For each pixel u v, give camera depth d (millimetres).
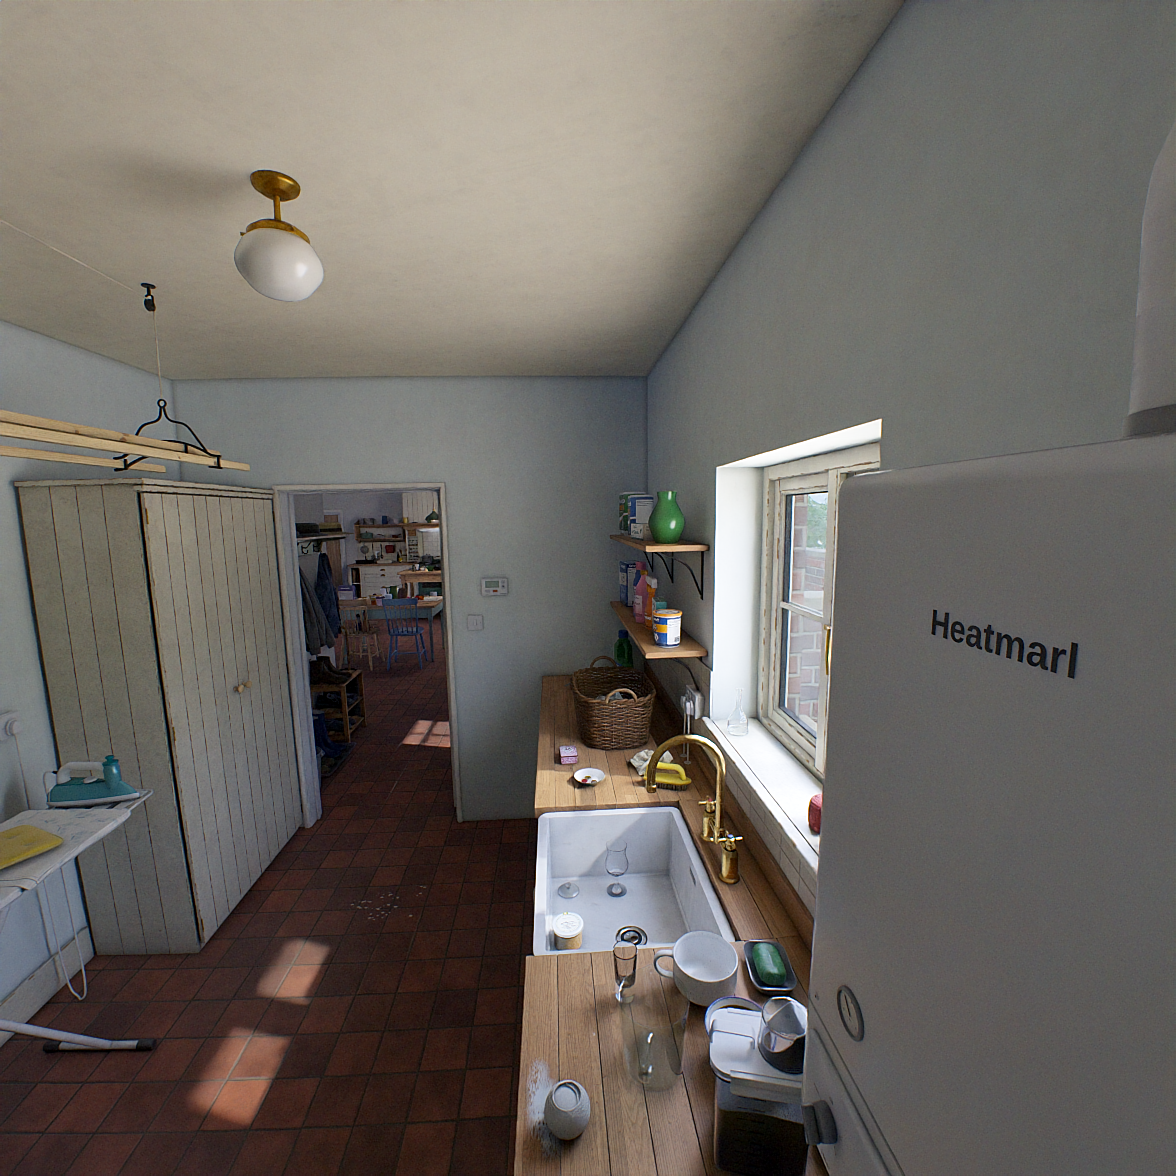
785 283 1208
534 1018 977
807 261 1100
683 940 1070
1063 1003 263
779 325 1248
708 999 966
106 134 992
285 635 3006
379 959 2199
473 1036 1858
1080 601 255
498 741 3187
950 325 709
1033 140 567
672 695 2475
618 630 3146
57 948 1978
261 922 2402
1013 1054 293
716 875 1372
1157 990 218
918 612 376
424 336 2244
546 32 816
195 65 848
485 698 3147
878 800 427
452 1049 1810
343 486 2920
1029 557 284
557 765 2007
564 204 1299
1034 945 281
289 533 3014
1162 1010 216
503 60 869
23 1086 1635
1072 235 530
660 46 845
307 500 4410
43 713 2030
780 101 965
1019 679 292
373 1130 1550
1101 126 491
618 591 3115
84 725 2057
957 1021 338
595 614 3124
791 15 787
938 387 737
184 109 943
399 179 1184
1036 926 280
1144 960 224
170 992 2019
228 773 2441
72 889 2118
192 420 2835
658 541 1955
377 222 1358
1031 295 583
